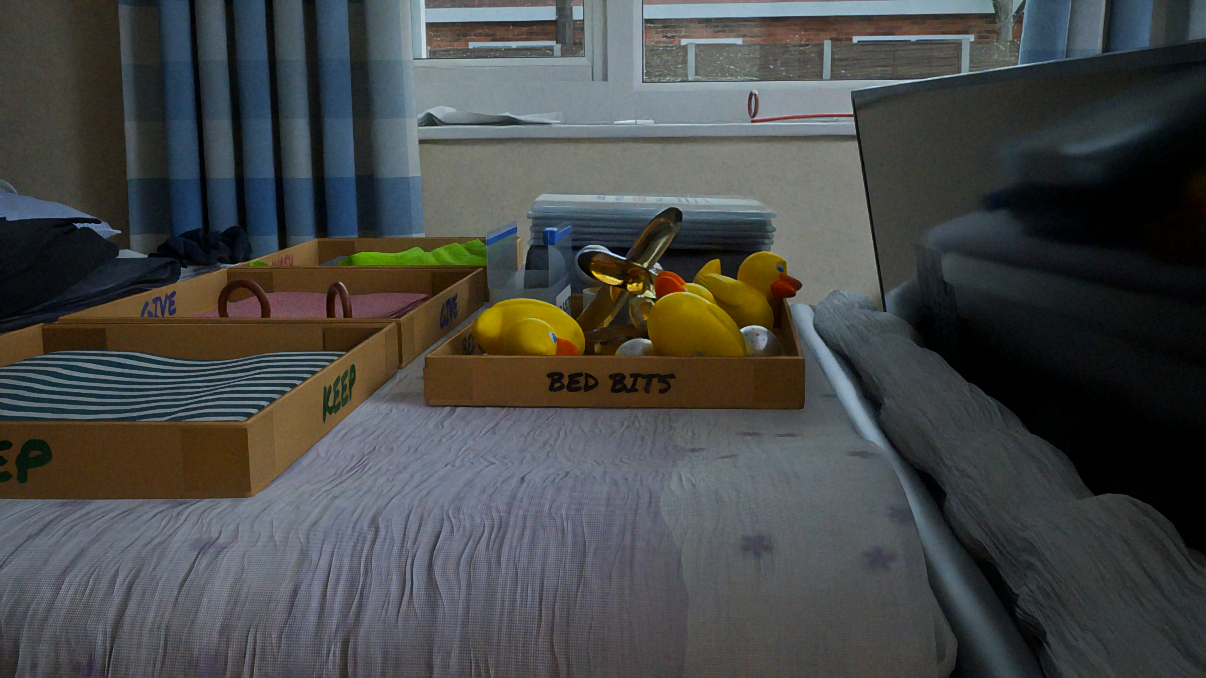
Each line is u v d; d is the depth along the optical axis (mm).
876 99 1487
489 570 580
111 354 1010
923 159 1317
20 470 688
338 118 2264
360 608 568
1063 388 1006
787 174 2372
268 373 920
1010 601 747
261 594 574
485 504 631
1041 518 734
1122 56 773
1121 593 625
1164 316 786
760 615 558
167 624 564
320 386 825
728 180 2383
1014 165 1023
